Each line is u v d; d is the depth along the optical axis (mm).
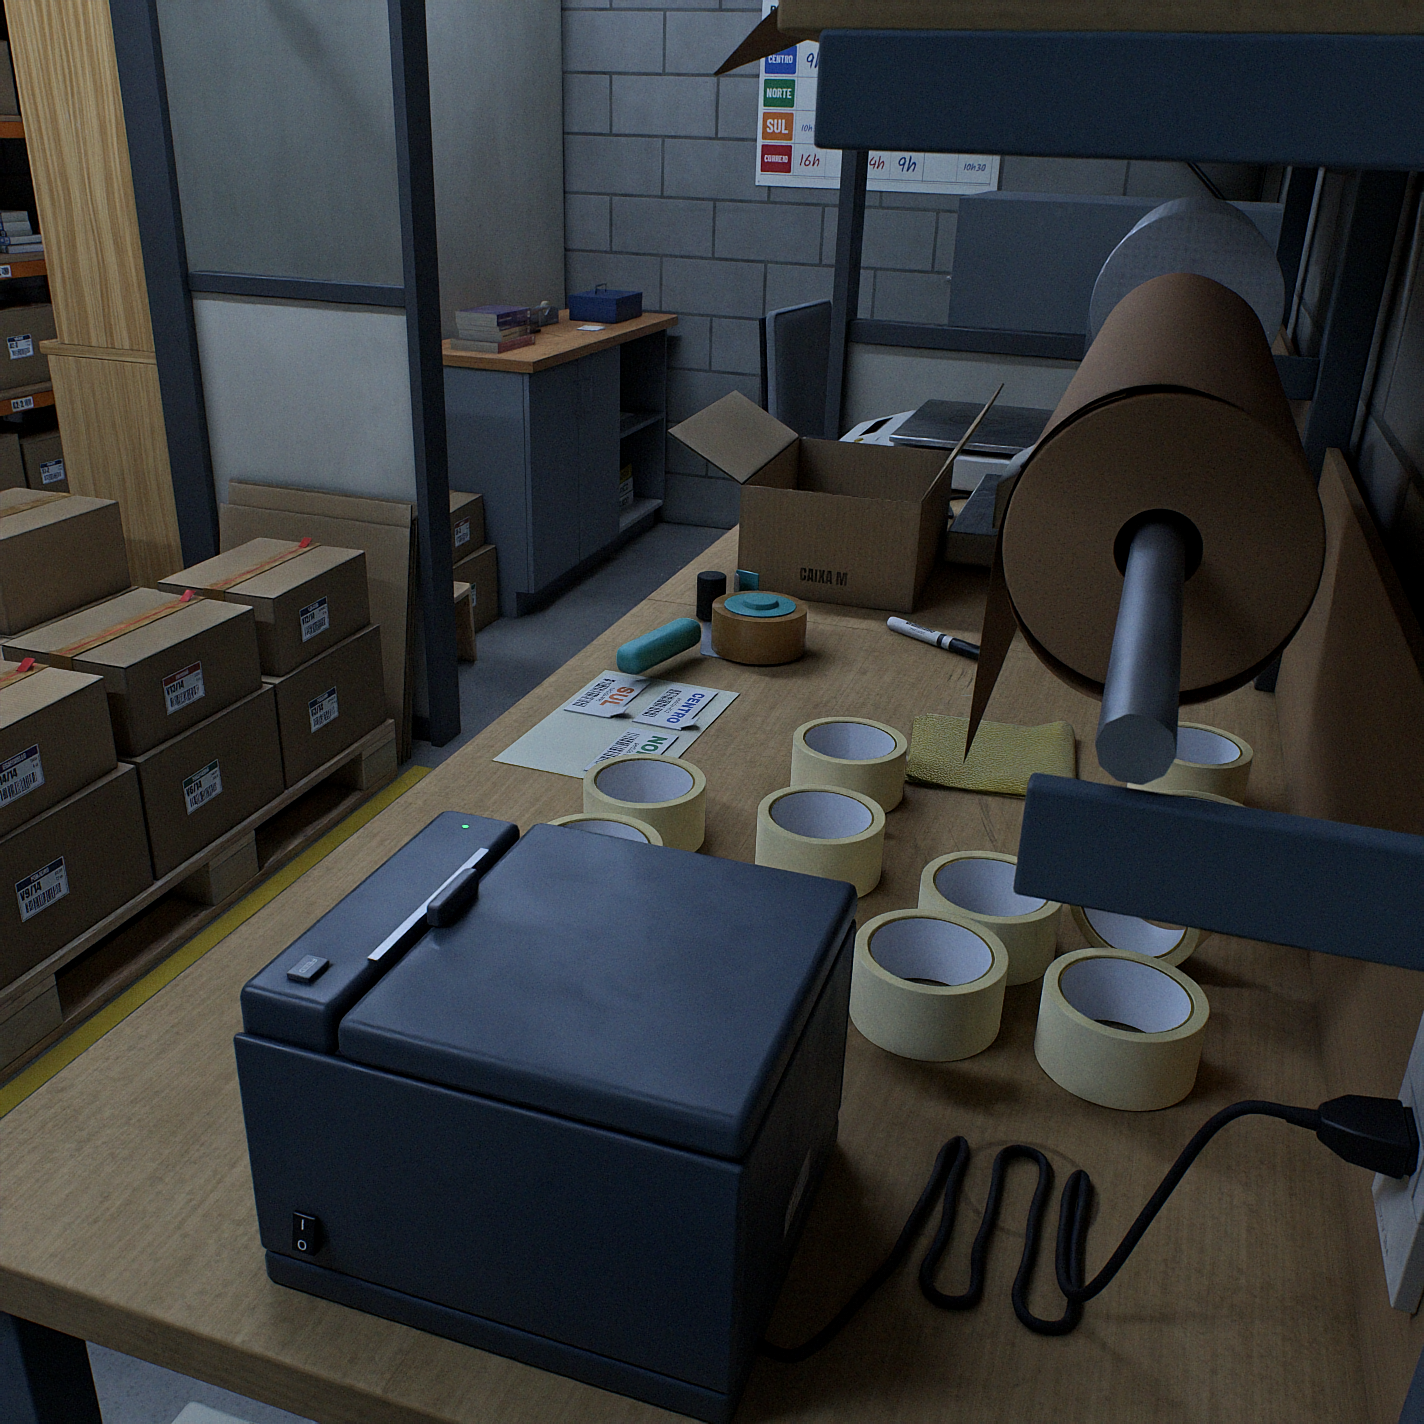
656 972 611
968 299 2699
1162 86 333
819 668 1429
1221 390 596
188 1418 495
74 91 2988
